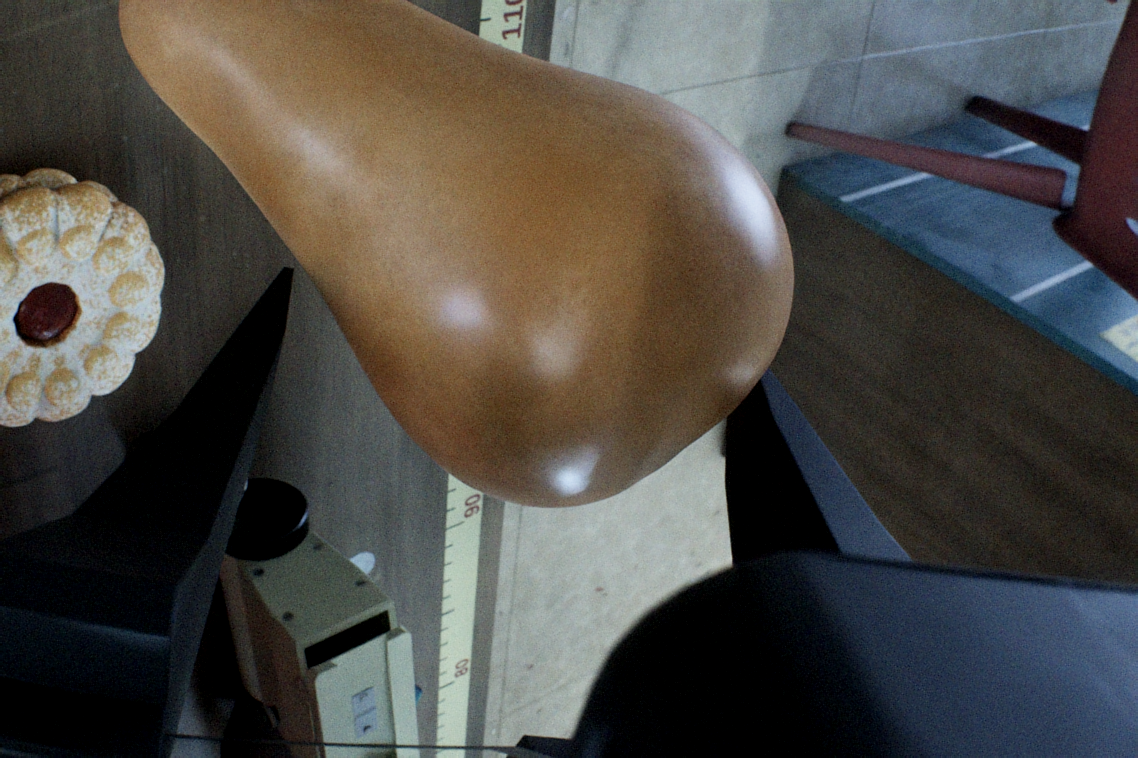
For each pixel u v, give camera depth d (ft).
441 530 1.585
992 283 5.402
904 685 0.166
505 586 6.553
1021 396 5.399
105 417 1.149
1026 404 5.389
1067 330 5.136
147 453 0.469
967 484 5.813
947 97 6.844
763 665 0.173
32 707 0.388
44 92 0.931
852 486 0.595
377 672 1.216
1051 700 0.172
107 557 0.389
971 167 5.490
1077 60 7.704
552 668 7.348
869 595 0.188
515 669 7.081
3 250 0.881
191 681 1.425
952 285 5.534
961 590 0.198
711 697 0.172
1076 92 7.928
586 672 7.649
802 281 6.300
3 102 0.910
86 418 1.134
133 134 1.011
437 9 1.151
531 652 7.091
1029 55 7.233
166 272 1.112
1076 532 5.349
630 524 7.026
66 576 0.365
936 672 0.171
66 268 0.933
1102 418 5.066
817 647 0.174
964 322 5.543
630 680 0.189
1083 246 5.149
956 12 6.453
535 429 0.536
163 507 0.451
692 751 0.167
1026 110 7.446
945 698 0.165
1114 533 5.172
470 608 1.719
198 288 1.146
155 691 0.398
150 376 1.161
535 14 1.232
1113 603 0.208
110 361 0.999
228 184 1.106
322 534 1.443
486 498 1.610
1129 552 5.128
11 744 0.380
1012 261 5.614
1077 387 5.131
